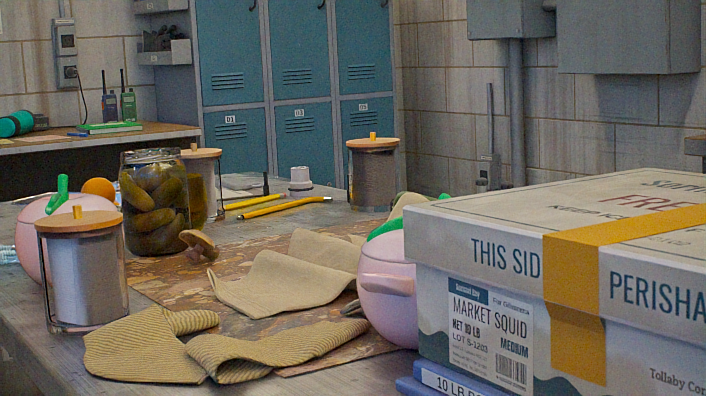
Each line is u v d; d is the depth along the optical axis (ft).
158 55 12.017
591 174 11.876
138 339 2.895
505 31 12.064
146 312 3.031
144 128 11.338
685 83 10.474
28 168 12.237
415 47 14.734
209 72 11.865
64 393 2.643
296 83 12.506
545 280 1.986
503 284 2.108
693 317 1.668
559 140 12.287
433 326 2.396
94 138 10.460
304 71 12.549
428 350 2.429
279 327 3.060
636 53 10.308
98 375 2.700
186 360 2.743
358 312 3.185
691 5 10.082
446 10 13.958
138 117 12.986
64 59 12.186
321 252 3.602
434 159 14.675
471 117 13.774
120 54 12.761
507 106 13.072
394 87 13.302
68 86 12.262
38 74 12.235
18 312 3.410
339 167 12.986
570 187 2.563
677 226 1.987
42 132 11.551
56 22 12.135
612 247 1.836
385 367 2.653
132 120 12.451
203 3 11.724
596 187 2.542
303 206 5.344
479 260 2.171
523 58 12.675
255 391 2.518
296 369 2.656
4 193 12.115
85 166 12.617
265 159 12.396
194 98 11.887
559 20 11.243
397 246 2.700
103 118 12.193
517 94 12.490
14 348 3.200
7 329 3.266
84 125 11.470
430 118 14.631
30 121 11.310
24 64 12.131
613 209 2.221
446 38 14.042
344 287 3.312
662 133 10.837
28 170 12.239
